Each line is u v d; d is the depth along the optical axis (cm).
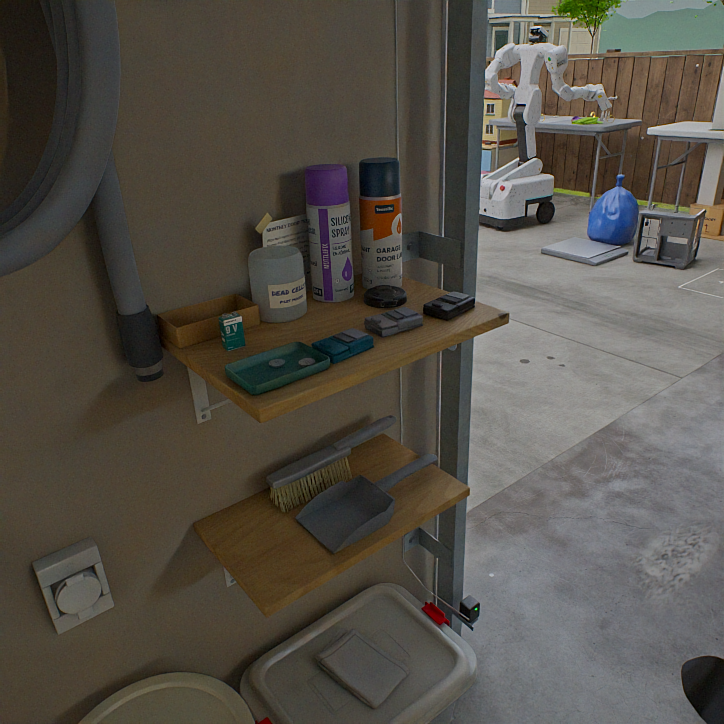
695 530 183.6
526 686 140.5
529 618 157.4
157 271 86.6
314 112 93.9
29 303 77.7
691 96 508.2
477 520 191.3
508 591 165.5
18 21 67.8
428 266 119.9
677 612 157.3
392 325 84.1
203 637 114.4
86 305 82.1
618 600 161.4
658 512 191.4
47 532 88.9
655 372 273.9
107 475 91.9
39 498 86.5
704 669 142.4
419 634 125.9
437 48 104.4
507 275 401.5
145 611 104.2
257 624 122.3
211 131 85.0
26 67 69.6
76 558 89.9
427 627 126.2
